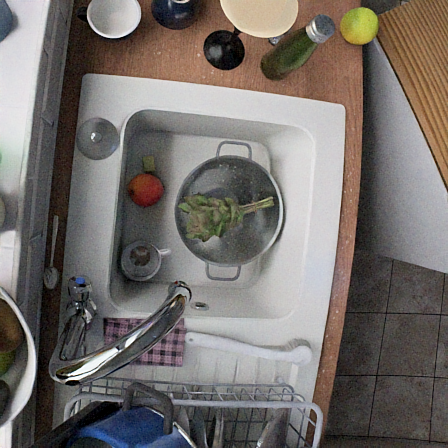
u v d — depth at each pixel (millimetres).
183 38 631
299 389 599
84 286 539
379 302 1507
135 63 630
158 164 800
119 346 339
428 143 770
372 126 927
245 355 609
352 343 1500
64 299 607
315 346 602
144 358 588
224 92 619
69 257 610
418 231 903
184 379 608
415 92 754
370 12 562
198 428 486
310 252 609
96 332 605
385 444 1449
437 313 1502
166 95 620
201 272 791
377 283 1510
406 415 1485
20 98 482
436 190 784
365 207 1124
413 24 760
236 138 789
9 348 380
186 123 702
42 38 485
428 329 1500
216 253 735
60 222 620
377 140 930
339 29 632
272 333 603
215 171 754
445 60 757
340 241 617
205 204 711
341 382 1493
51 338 613
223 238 763
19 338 386
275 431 486
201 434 464
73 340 452
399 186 914
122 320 602
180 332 598
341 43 631
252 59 630
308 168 627
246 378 607
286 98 619
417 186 843
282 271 681
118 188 618
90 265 609
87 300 559
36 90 484
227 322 605
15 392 399
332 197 612
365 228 1173
